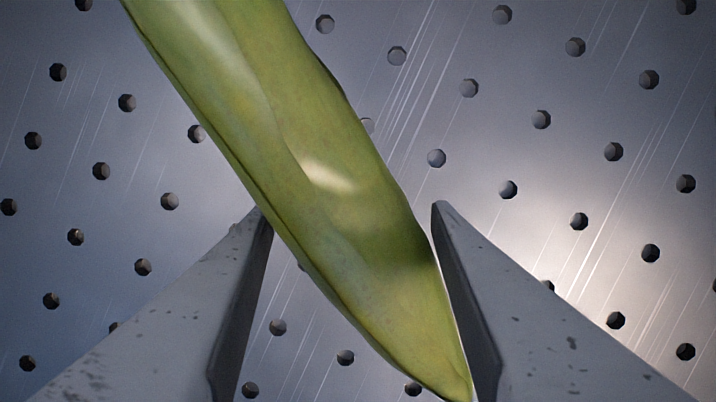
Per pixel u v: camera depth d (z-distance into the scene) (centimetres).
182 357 9.5
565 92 35.0
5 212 38.1
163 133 36.7
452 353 16.2
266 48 12.1
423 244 15.2
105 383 8.8
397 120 35.8
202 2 11.4
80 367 9.2
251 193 13.7
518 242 36.2
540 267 36.3
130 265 37.7
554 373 8.9
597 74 34.8
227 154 13.2
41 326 38.5
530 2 34.6
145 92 36.5
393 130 35.9
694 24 34.2
